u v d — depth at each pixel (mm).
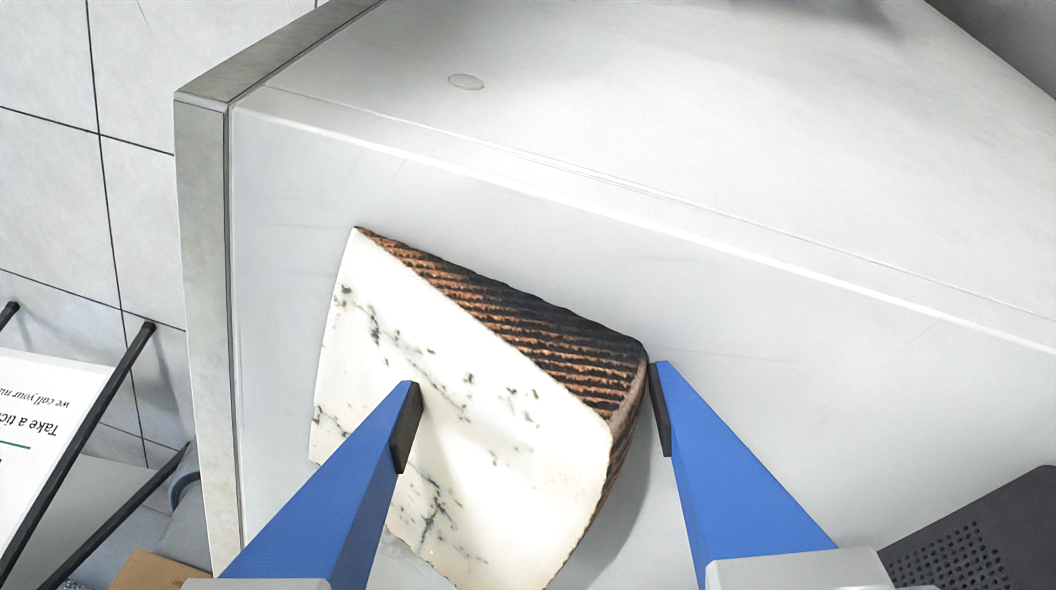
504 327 182
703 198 196
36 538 1329
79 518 1397
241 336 227
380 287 197
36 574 1241
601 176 194
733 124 250
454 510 216
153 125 1202
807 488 217
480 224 187
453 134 195
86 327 1527
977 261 207
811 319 184
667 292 188
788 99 291
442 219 189
